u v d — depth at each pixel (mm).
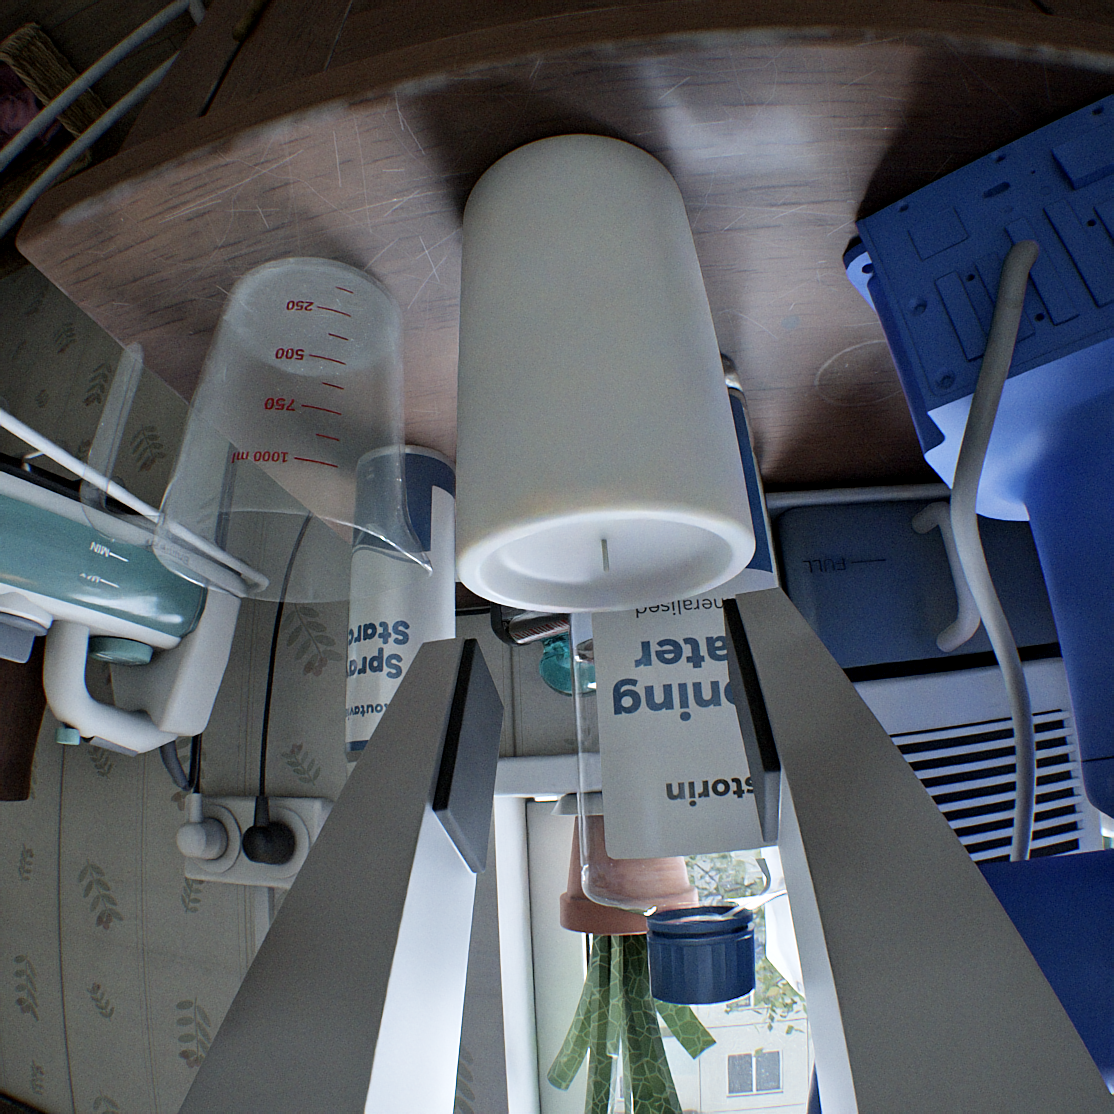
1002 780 296
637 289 138
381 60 147
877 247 178
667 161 167
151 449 732
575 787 493
